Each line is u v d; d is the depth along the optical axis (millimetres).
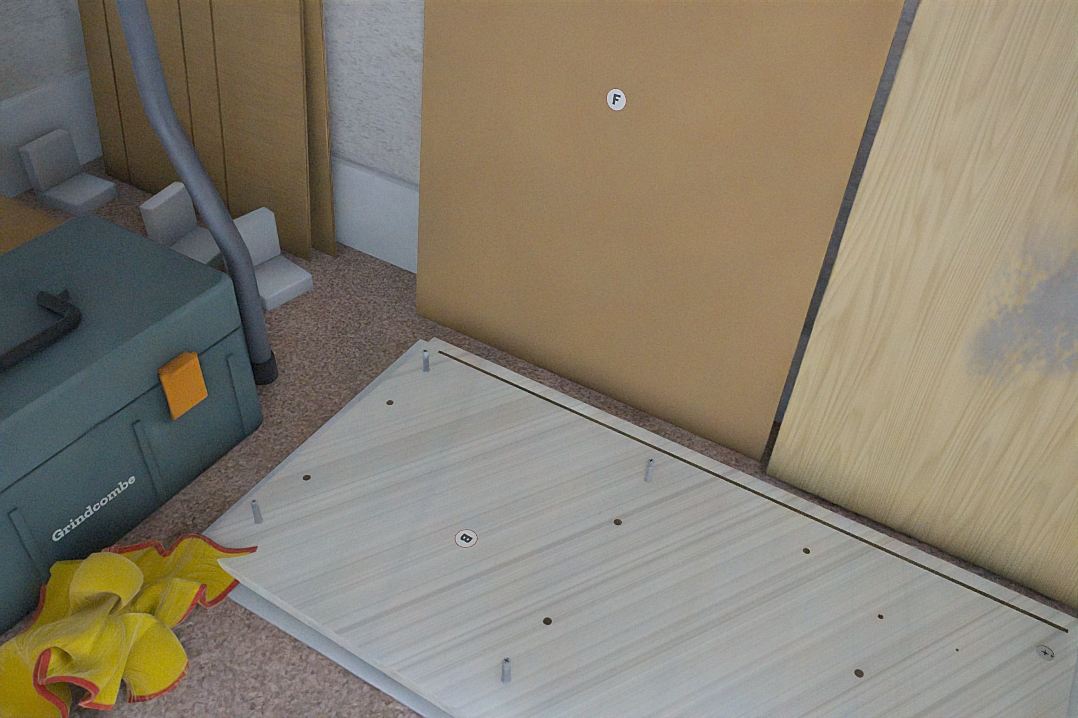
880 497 874
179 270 848
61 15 1271
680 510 870
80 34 1305
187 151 864
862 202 767
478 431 941
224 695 732
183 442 865
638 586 802
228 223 897
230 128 1159
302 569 803
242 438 939
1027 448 781
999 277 735
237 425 924
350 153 1148
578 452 924
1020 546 821
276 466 921
